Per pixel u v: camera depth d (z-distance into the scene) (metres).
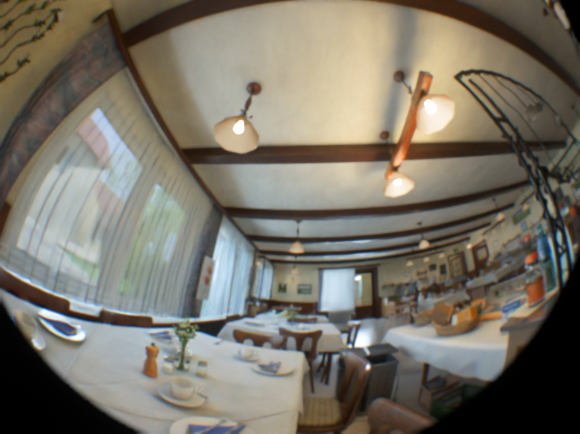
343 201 2.958
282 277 6.911
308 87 1.597
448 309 0.635
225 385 0.307
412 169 2.244
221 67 1.514
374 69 1.382
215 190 3.072
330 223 3.665
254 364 0.539
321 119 1.834
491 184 2.387
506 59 0.841
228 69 1.527
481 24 0.691
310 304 5.886
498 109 0.460
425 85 0.980
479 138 1.658
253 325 1.631
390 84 1.453
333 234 4.171
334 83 1.537
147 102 1.464
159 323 1.097
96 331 0.279
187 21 1.086
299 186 2.722
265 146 2.169
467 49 0.992
